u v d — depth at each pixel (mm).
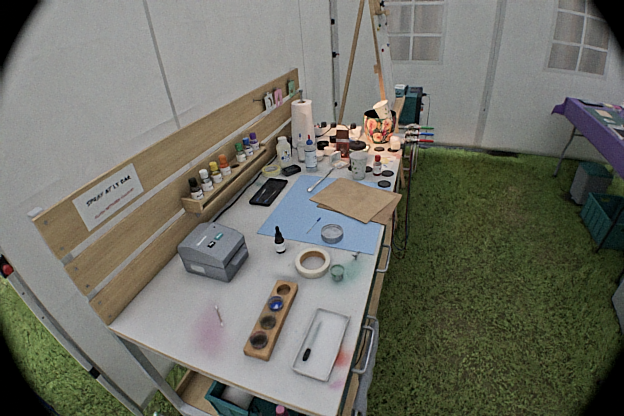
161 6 1002
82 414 1170
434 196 2496
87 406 1218
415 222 2224
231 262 849
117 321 764
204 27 1234
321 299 793
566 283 1625
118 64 891
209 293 835
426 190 2575
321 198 1187
